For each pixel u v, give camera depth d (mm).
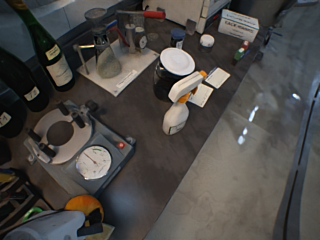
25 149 515
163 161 519
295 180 1391
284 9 1397
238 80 697
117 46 752
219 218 1239
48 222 230
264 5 1334
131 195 469
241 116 1691
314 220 1254
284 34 2540
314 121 1711
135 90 649
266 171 1425
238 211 1264
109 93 636
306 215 1262
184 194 1317
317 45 2376
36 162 498
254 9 1373
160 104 622
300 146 1554
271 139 1580
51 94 624
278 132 1621
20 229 200
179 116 478
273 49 2312
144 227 432
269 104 1786
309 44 2399
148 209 454
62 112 474
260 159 1478
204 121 594
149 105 618
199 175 1392
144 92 646
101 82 647
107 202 458
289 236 1187
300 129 1652
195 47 787
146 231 428
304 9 2847
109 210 448
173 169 508
